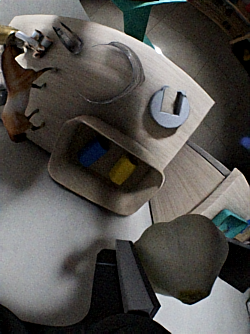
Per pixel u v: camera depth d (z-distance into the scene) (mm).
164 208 328
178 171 360
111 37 173
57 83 217
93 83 226
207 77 824
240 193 189
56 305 64
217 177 220
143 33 399
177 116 242
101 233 227
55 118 258
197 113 258
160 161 318
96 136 254
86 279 129
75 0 181
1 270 52
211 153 1196
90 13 493
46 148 294
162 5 445
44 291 74
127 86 233
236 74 750
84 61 199
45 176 248
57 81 215
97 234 220
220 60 710
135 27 328
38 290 69
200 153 309
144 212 369
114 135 204
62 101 240
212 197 203
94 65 206
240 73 732
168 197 340
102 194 285
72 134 245
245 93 836
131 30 359
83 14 333
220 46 622
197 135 1104
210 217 216
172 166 404
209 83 851
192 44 672
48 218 180
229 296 153
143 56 199
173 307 123
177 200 300
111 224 262
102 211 280
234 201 199
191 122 269
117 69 213
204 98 239
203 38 614
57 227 179
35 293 62
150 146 299
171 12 490
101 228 238
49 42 146
